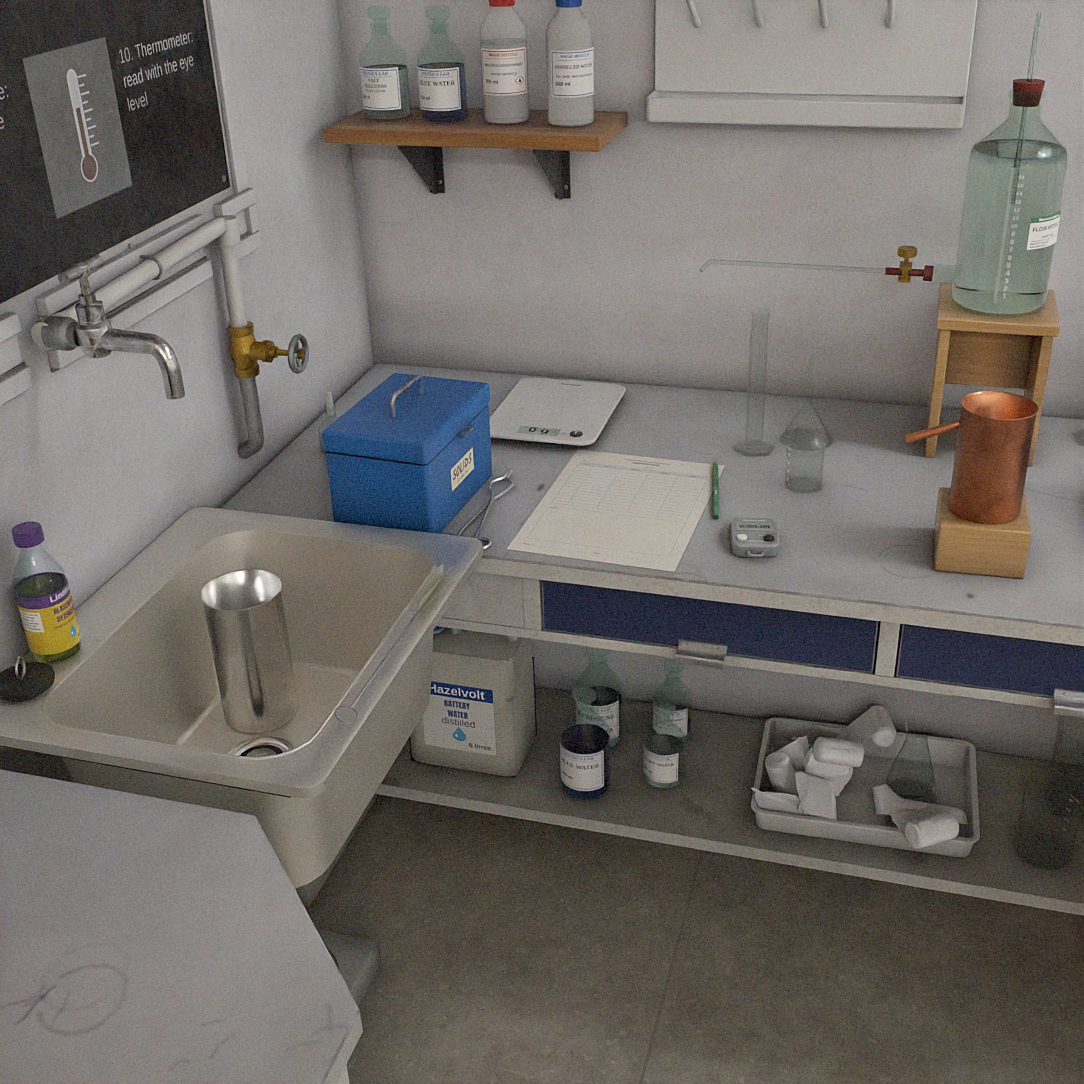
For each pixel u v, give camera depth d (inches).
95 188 55.29
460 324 82.79
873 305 74.82
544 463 71.06
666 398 78.45
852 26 67.73
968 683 59.12
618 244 77.36
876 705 85.44
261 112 68.33
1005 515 58.25
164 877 43.80
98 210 55.66
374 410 64.67
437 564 60.21
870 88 68.91
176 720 60.76
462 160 77.60
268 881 43.48
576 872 84.08
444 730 84.72
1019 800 81.76
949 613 56.88
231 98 64.80
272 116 69.49
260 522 64.18
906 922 79.43
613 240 77.33
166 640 59.75
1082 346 72.62
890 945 77.86
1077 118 67.25
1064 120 67.46
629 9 70.88
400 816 89.36
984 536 58.31
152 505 62.49
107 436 58.37
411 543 61.94
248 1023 38.33
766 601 59.18
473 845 86.60
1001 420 55.95
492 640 82.75
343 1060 37.86
